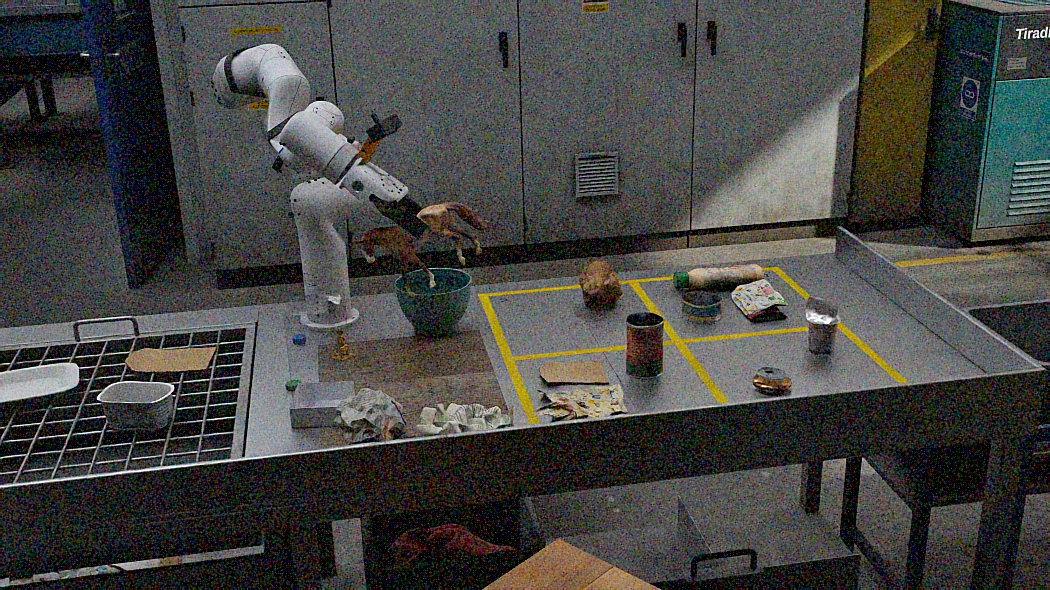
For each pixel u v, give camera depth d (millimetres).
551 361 2223
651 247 5388
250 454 1909
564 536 3198
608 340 2310
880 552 3091
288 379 2176
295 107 2202
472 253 5229
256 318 2465
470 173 5055
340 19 4711
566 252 5315
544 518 3285
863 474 3469
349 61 4780
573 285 2602
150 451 2496
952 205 5415
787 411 1889
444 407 2049
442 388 2121
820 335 2211
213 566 1898
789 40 5110
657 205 5280
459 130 4975
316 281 2363
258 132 4816
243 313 2493
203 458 2461
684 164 5231
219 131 4784
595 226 5260
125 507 1726
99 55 4712
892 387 1911
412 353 2271
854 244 2621
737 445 1897
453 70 4875
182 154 5184
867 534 3171
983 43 5042
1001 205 5251
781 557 2777
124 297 5009
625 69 5016
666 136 5165
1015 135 5133
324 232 2323
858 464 2898
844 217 5594
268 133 2152
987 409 1964
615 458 1859
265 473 1750
